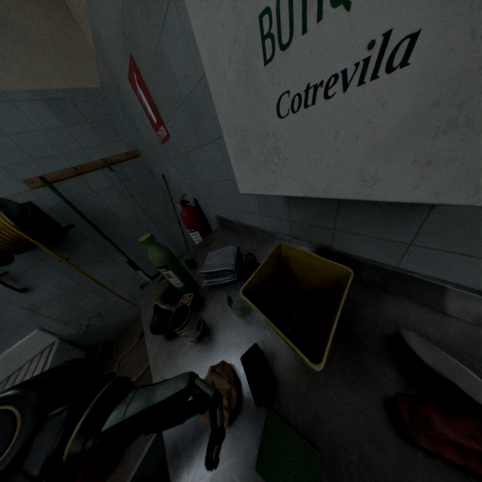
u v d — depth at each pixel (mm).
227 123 237
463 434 155
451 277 262
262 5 131
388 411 223
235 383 289
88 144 1116
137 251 1523
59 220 1086
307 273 354
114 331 1515
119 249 1348
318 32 117
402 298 331
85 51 1022
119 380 176
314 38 120
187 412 202
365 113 124
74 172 1087
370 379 253
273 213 511
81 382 176
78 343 1315
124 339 1487
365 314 329
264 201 509
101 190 1223
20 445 125
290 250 367
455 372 178
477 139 95
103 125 1155
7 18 804
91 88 1071
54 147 1003
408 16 89
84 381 179
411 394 229
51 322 1162
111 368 1288
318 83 134
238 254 600
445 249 246
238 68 176
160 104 636
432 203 126
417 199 131
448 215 222
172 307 521
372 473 191
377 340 289
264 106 180
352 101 125
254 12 138
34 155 951
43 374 158
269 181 244
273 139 196
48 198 1028
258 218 595
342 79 122
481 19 76
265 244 642
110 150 1214
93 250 1263
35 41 878
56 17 913
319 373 278
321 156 166
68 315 1228
